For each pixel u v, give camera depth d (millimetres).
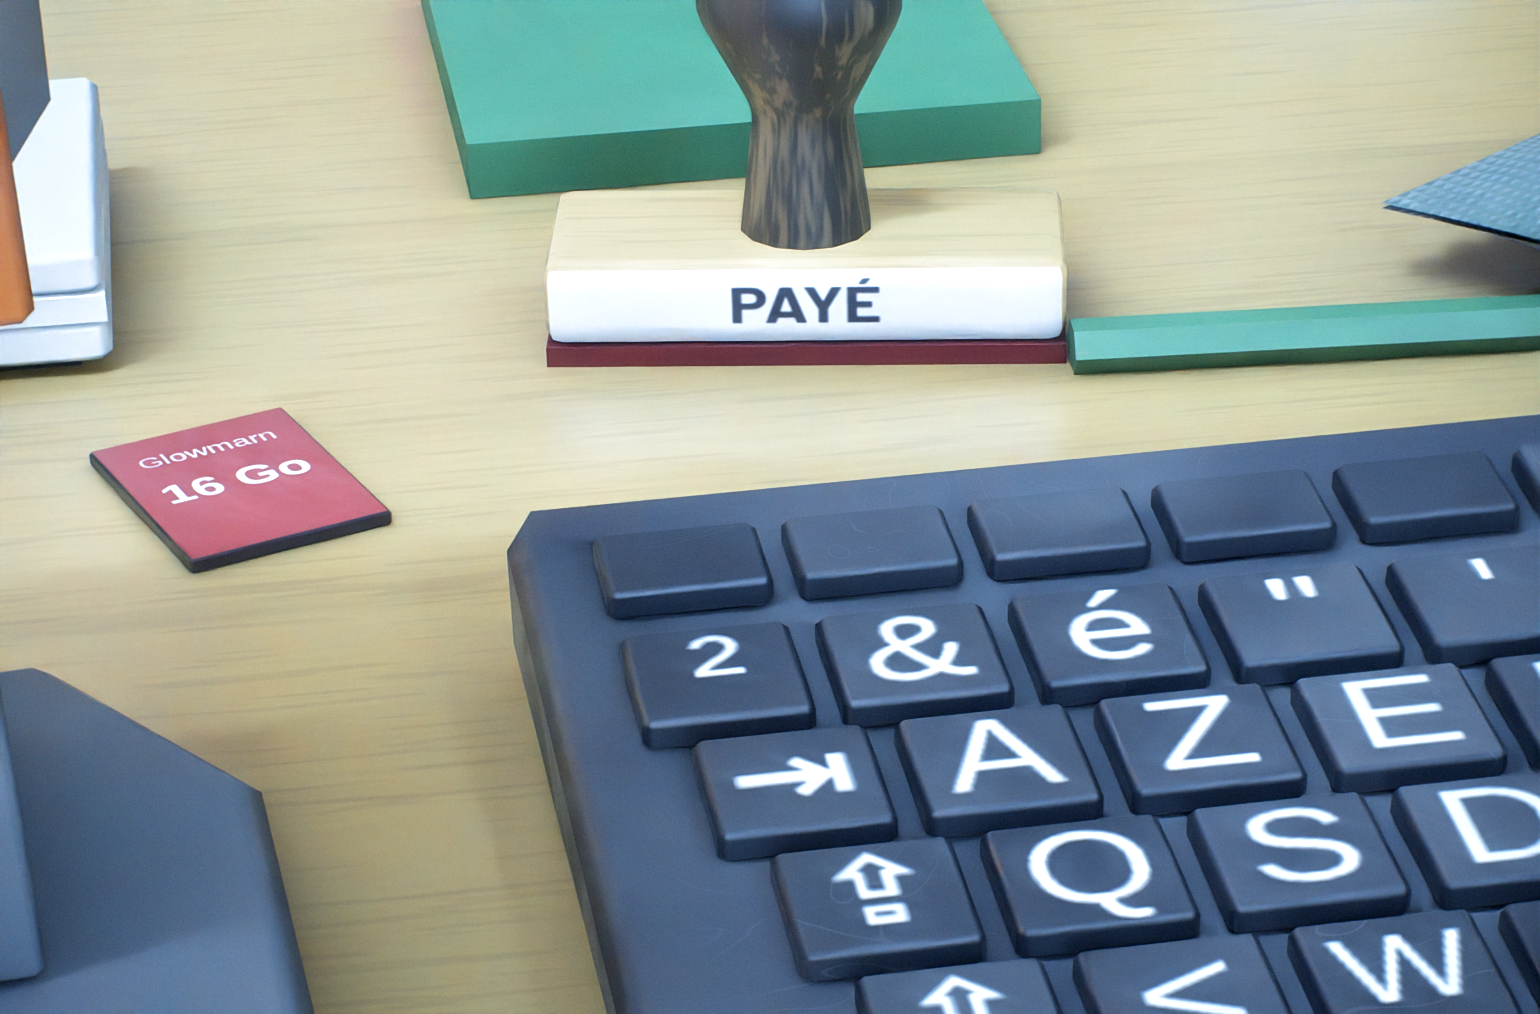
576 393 493
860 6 476
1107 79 579
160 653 440
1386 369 494
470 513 467
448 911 394
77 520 467
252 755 420
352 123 570
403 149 562
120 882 376
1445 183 507
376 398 493
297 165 558
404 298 519
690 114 548
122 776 393
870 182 548
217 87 583
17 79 268
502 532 462
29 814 387
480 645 440
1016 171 550
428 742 422
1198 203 539
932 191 511
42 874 378
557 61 567
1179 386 491
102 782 392
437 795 413
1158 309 511
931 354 497
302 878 400
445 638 441
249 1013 357
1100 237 530
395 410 490
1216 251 526
